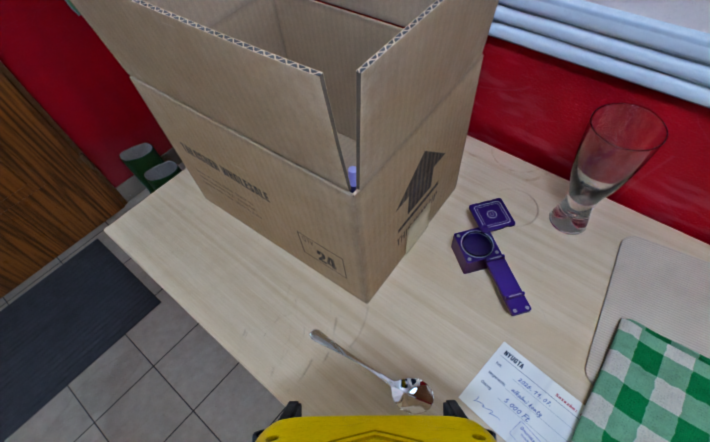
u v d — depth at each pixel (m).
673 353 0.371
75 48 1.188
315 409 0.373
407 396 0.370
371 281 0.398
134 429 1.103
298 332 0.417
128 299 1.326
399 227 0.392
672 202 0.457
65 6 1.119
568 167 0.516
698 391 0.351
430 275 0.443
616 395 0.352
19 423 1.129
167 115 0.384
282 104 0.229
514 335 0.399
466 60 0.319
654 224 0.459
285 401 0.379
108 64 1.280
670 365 0.365
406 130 0.289
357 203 0.283
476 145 0.550
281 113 0.239
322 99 0.201
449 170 0.443
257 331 0.420
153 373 1.187
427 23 0.224
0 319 1.320
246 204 0.434
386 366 0.391
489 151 0.542
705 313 0.394
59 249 1.434
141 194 1.597
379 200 0.314
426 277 0.442
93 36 1.209
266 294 0.444
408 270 0.448
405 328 0.411
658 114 0.403
